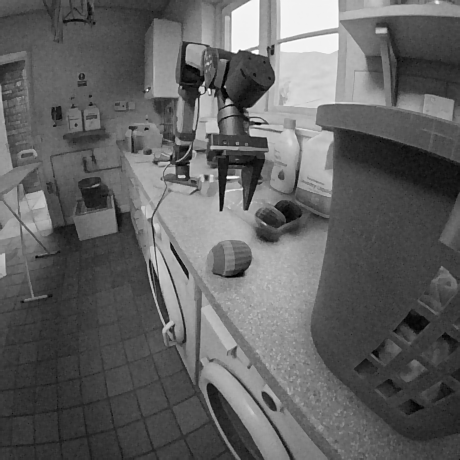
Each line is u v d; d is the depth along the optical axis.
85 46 1.563
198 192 0.680
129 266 1.602
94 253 1.717
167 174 0.805
